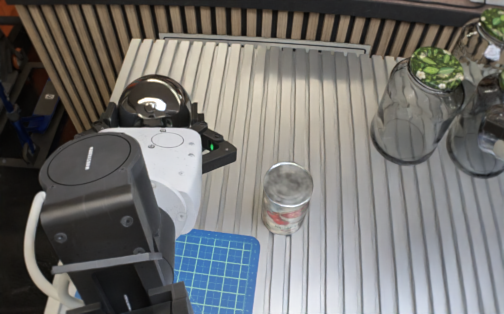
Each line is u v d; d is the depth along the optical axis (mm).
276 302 673
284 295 691
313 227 746
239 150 831
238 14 1131
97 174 213
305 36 1199
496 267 706
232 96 906
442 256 723
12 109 1614
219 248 719
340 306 682
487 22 738
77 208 193
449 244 730
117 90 911
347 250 723
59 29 1204
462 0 1072
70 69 1344
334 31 1175
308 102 917
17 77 2118
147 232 222
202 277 691
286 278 707
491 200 784
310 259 714
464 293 682
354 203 786
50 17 1161
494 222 765
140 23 1190
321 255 730
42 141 1896
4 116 1974
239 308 664
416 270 704
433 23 1083
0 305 1486
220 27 1173
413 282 694
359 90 925
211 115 877
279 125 868
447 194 794
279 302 673
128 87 435
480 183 801
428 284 702
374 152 835
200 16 1160
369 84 935
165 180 318
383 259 715
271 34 1201
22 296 1510
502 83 656
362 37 1185
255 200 786
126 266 226
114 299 237
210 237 730
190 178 329
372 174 808
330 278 696
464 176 809
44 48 1279
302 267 706
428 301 686
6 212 1700
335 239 734
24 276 1553
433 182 800
